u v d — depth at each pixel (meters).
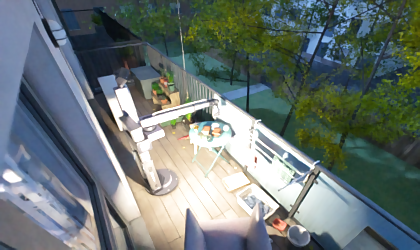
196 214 2.562
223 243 1.834
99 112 4.357
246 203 2.576
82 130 1.486
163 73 4.218
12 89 0.394
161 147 3.523
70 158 1.407
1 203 0.497
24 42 0.640
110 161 1.786
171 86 3.990
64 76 1.230
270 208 2.604
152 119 2.159
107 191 1.981
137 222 2.467
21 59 0.534
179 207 2.635
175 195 2.776
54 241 0.661
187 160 3.291
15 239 0.481
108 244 1.314
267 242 1.642
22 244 0.498
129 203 2.266
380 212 1.475
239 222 2.025
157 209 2.608
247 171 3.118
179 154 3.395
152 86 4.331
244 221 2.043
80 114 1.411
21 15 0.761
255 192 2.829
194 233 1.716
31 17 0.971
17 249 0.472
